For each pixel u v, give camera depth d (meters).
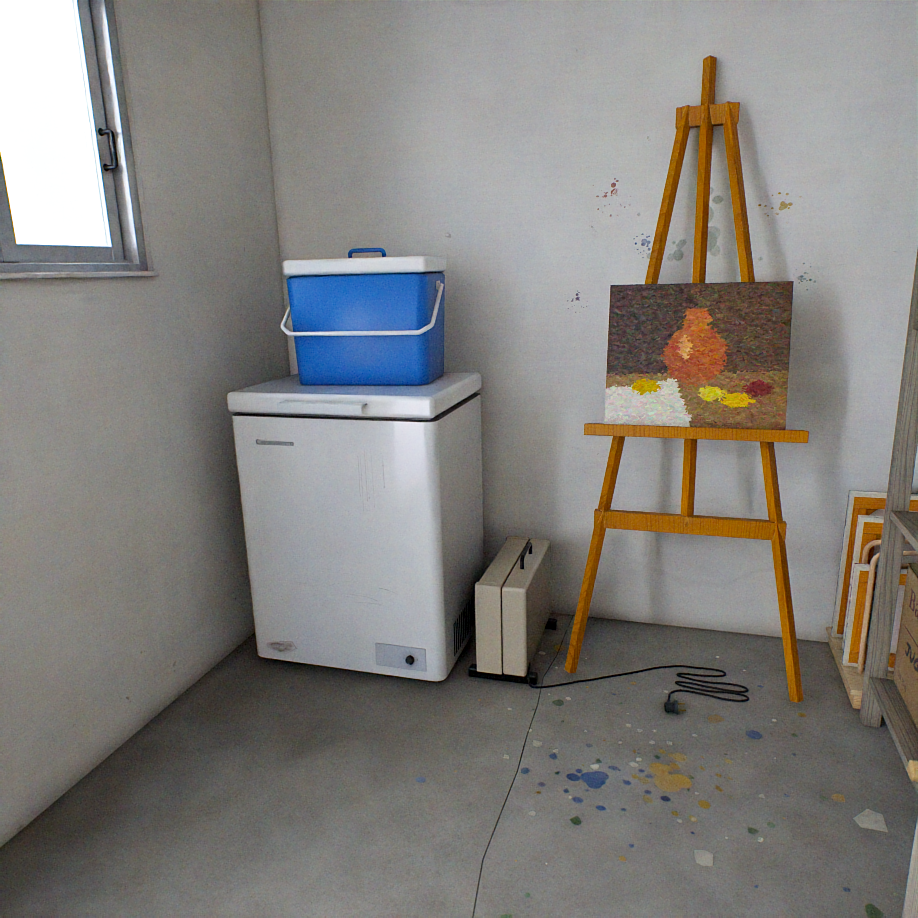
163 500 1.960
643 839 1.500
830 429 2.104
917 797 1.596
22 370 1.523
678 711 1.911
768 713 1.908
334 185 2.348
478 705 1.978
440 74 2.170
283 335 2.507
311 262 1.959
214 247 2.119
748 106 1.963
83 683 1.722
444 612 1.987
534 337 2.284
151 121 1.850
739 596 2.300
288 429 1.955
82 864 1.475
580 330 2.238
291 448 1.967
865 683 1.838
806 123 1.935
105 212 1.796
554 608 2.494
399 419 1.883
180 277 1.983
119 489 1.804
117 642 1.822
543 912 1.336
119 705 1.839
